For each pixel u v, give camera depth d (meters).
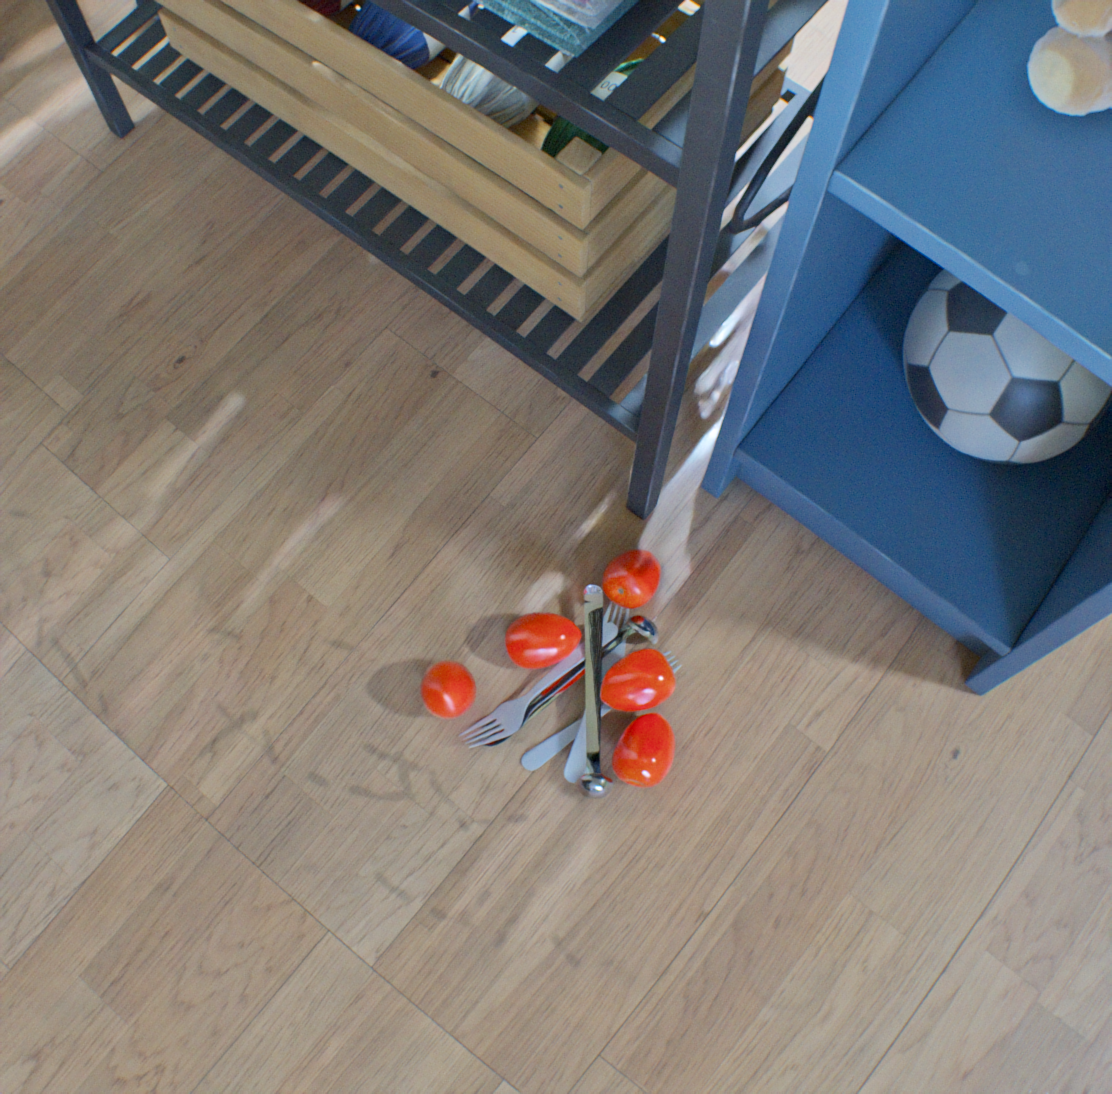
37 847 1.000
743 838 0.996
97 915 0.980
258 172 1.064
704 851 0.993
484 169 0.886
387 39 1.004
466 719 1.034
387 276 1.181
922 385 0.897
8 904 0.983
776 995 0.952
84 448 1.125
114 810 1.010
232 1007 0.954
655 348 0.802
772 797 1.007
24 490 1.112
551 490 1.103
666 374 0.821
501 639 1.057
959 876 0.980
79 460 1.121
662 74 0.648
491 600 1.069
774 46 0.654
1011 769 1.009
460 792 1.013
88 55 1.118
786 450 0.982
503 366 1.146
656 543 1.084
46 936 0.974
